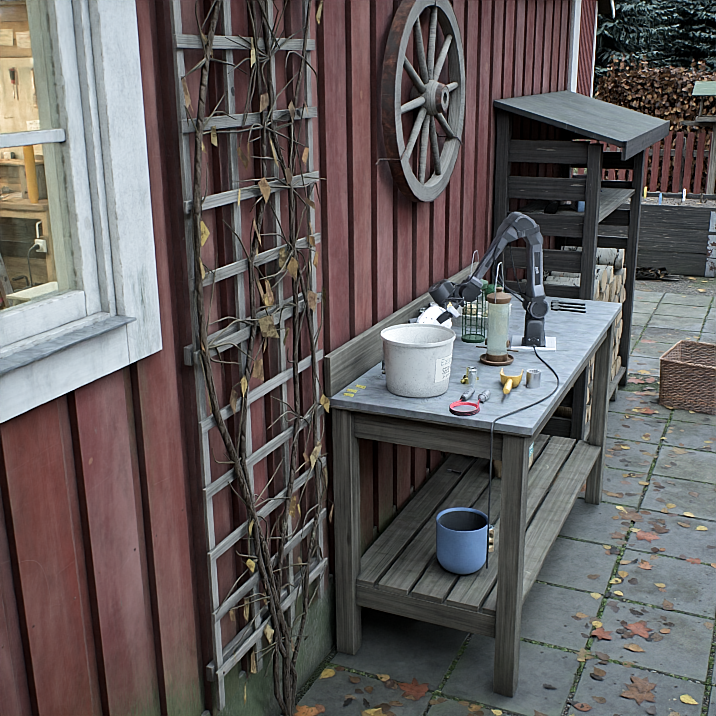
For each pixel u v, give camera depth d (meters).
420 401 2.583
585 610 3.078
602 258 4.838
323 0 2.358
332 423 2.651
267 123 2.086
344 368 2.675
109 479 1.789
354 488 2.705
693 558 3.390
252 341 2.134
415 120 2.930
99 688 1.867
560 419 4.106
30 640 1.639
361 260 2.765
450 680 2.739
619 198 4.566
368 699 2.660
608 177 10.437
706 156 9.979
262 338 2.305
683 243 7.787
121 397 1.794
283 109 2.238
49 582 1.667
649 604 3.103
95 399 1.724
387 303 2.990
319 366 2.585
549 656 2.845
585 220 3.799
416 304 3.161
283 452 2.390
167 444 1.954
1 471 1.543
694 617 3.034
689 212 7.701
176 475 1.998
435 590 2.727
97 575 1.789
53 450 1.637
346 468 2.674
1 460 1.536
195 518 2.104
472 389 2.618
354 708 2.624
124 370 1.823
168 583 2.017
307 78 2.269
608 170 10.978
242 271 2.077
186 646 2.114
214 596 2.146
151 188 1.805
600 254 4.841
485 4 3.558
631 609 3.080
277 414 2.389
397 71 2.681
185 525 2.053
